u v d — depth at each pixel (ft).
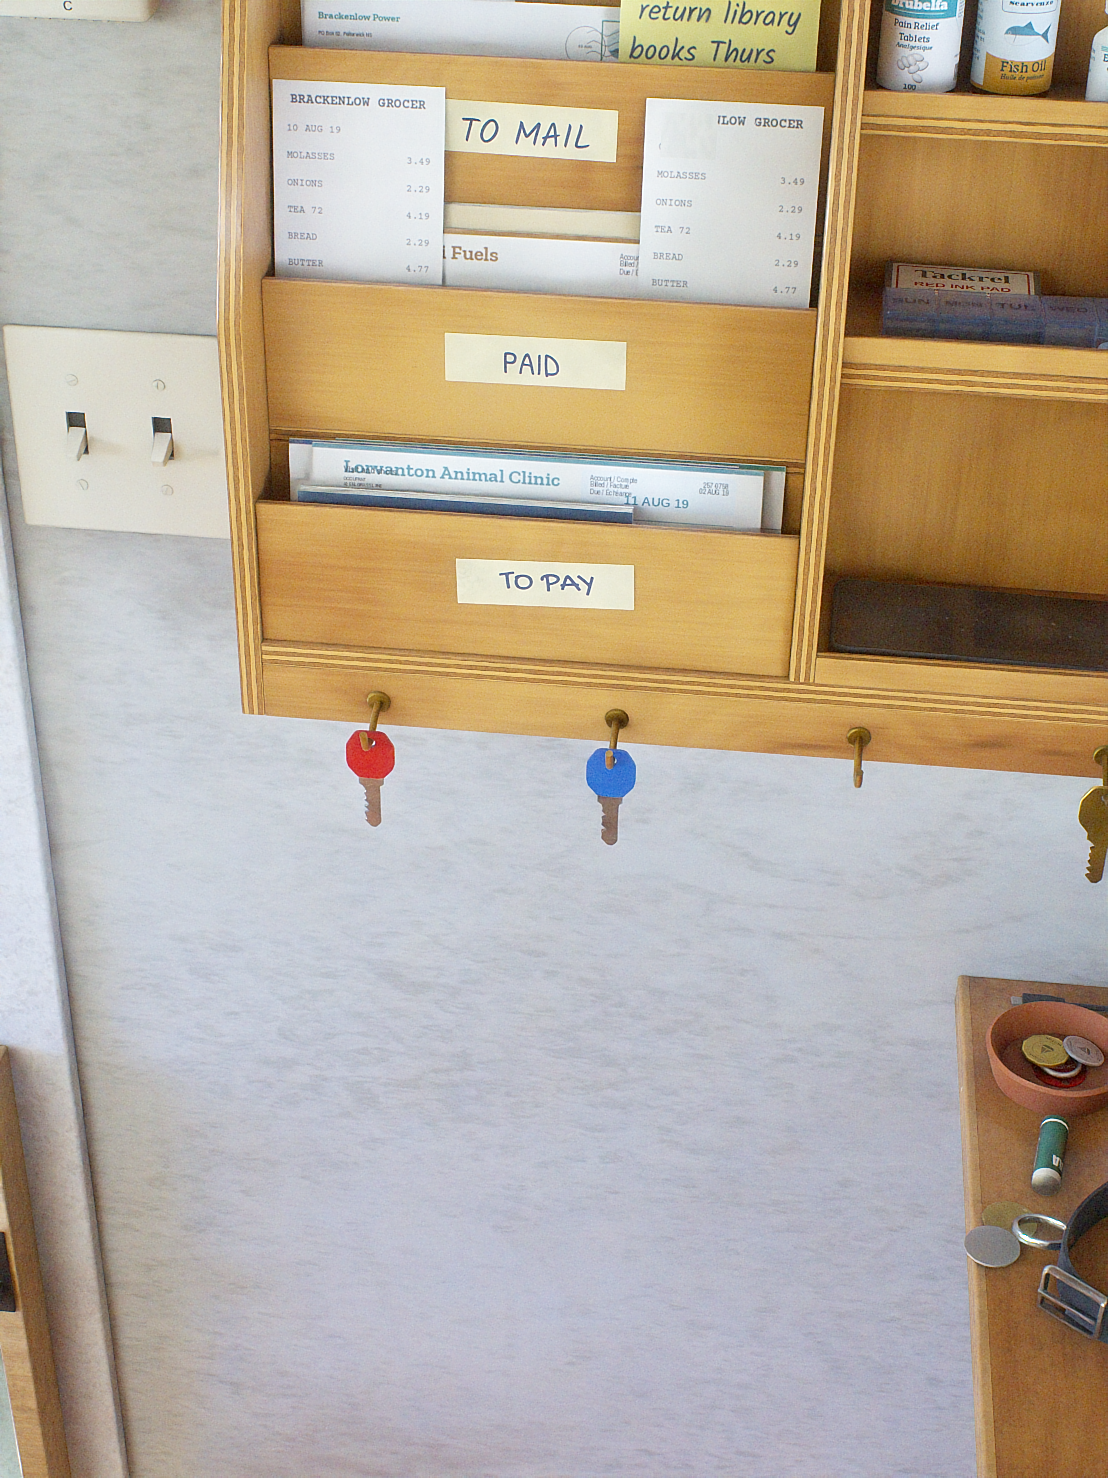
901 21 3.282
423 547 3.592
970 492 3.823
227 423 3.501
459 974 4.516
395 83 3.444
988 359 3.353
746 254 3.485
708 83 3.391
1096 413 3.723
